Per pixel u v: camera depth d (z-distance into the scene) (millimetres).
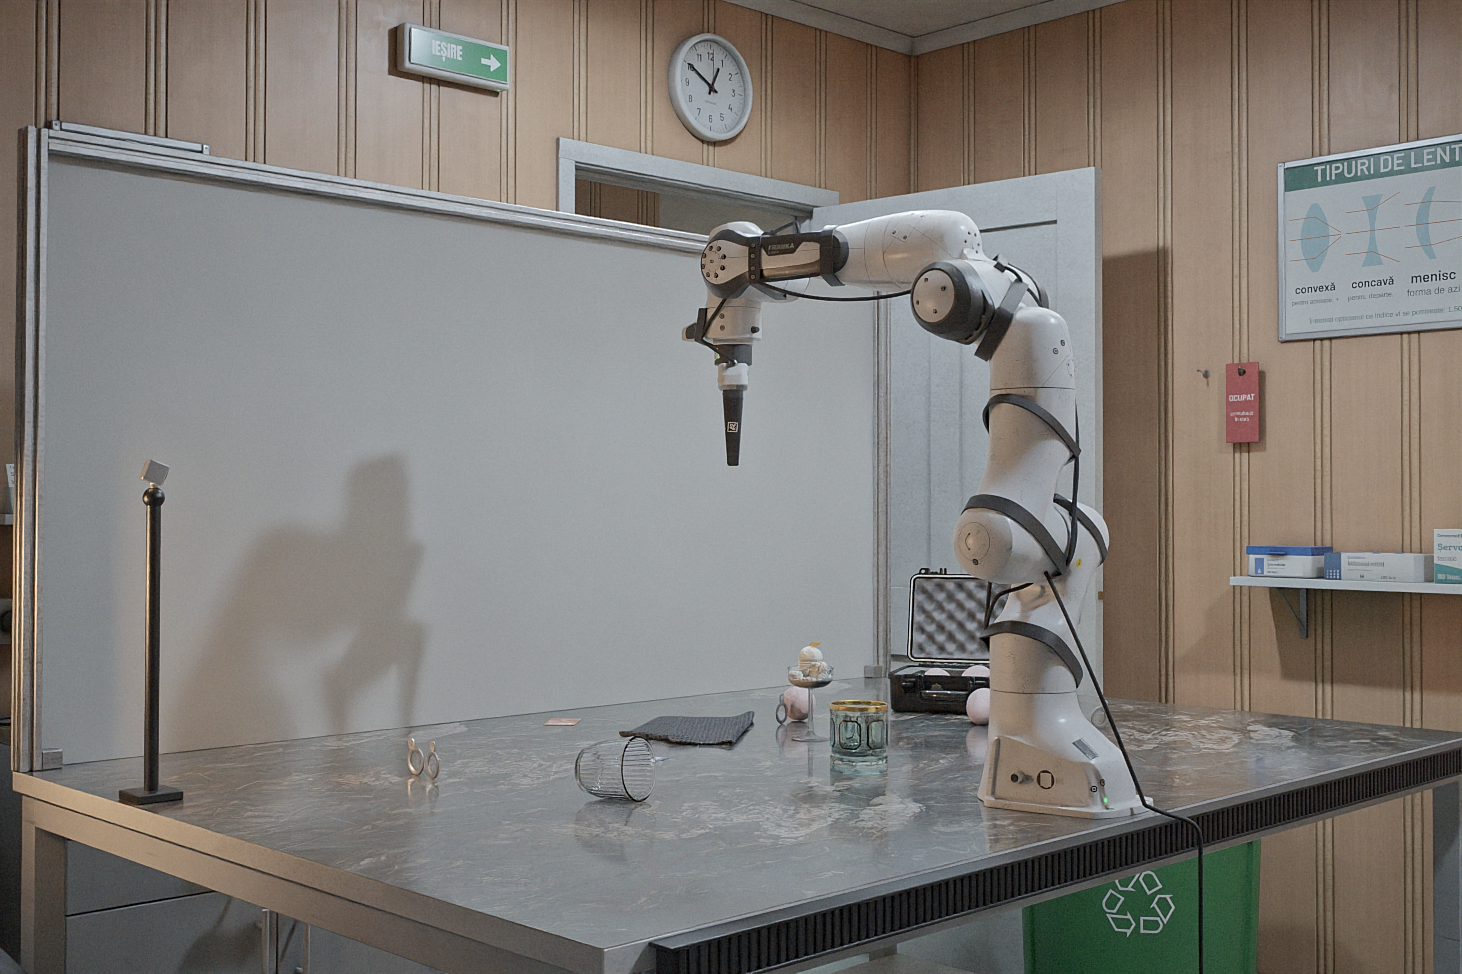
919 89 4897
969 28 4736
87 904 2705
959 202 4282
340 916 1702
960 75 4783
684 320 3235
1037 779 2032
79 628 2380
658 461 3182
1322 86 3966
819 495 3507
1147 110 4322
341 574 2686
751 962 1467
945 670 3112
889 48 4841
